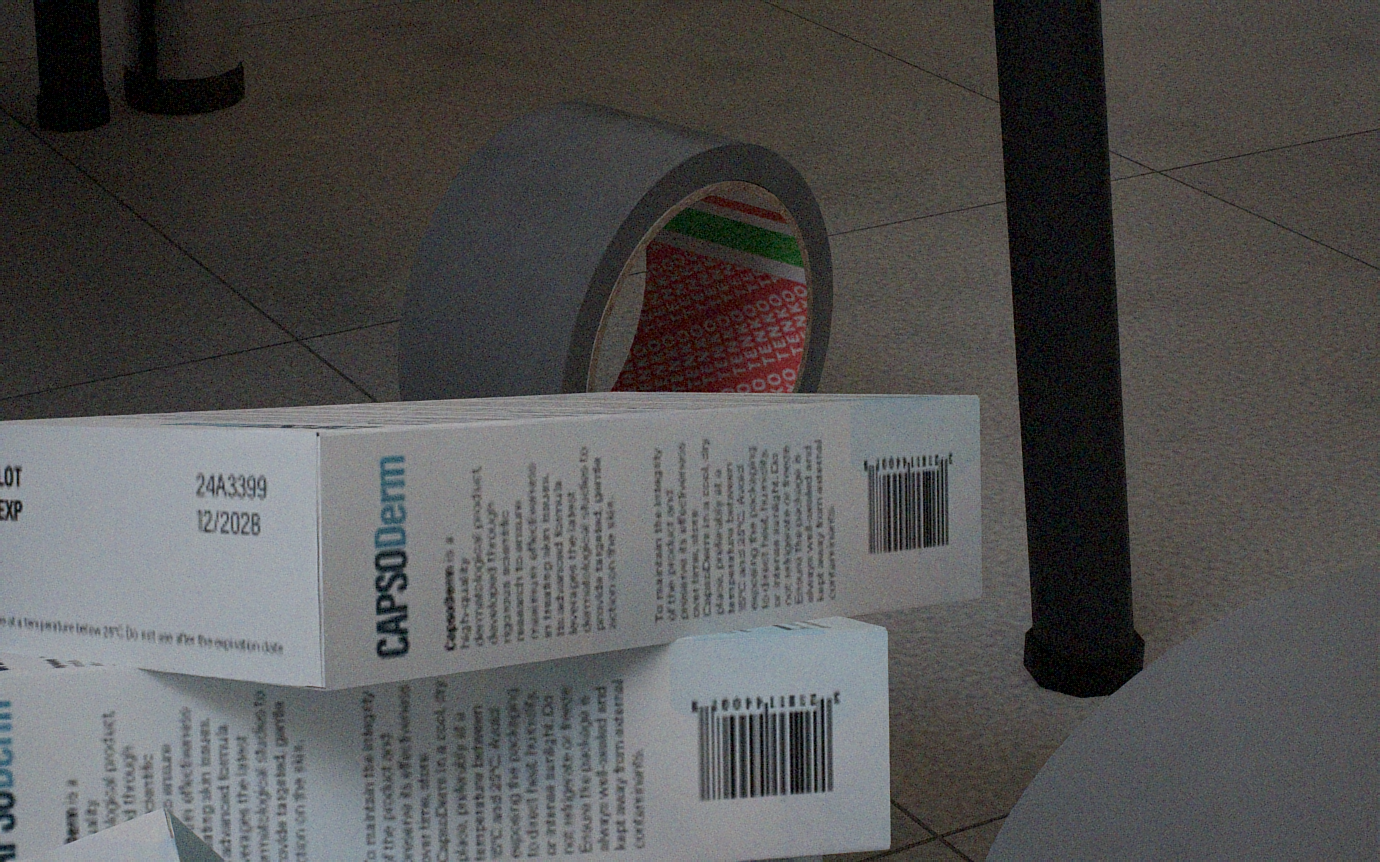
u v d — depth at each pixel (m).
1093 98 0.605
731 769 0.456
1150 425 0.779
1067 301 0.615
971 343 0.831
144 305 0.851
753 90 1.051
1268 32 1.131
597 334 0.651
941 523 0.503
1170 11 1.156
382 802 0.439
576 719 0.448
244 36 1.109
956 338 0.834
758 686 0.457
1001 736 0.625
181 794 0.429
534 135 0.679
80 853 0.347
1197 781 0.352
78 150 0.981
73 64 0.991
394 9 1.145
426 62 1.079
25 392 0.791
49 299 0.855
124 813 0.426
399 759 0.439
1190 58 1.096
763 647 0.457
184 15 1.005
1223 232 0.919
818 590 0.479
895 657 0.658
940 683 0.647
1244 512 0.730
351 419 0.443
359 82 1.055
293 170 0.964
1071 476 0.627
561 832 0.448
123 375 0.802
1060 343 0.618
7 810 0.421
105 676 0.425
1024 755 0.618
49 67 0.992
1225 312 0.855
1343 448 0.766
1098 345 0.620
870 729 0.464
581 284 0.645
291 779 0.434
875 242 0.906
